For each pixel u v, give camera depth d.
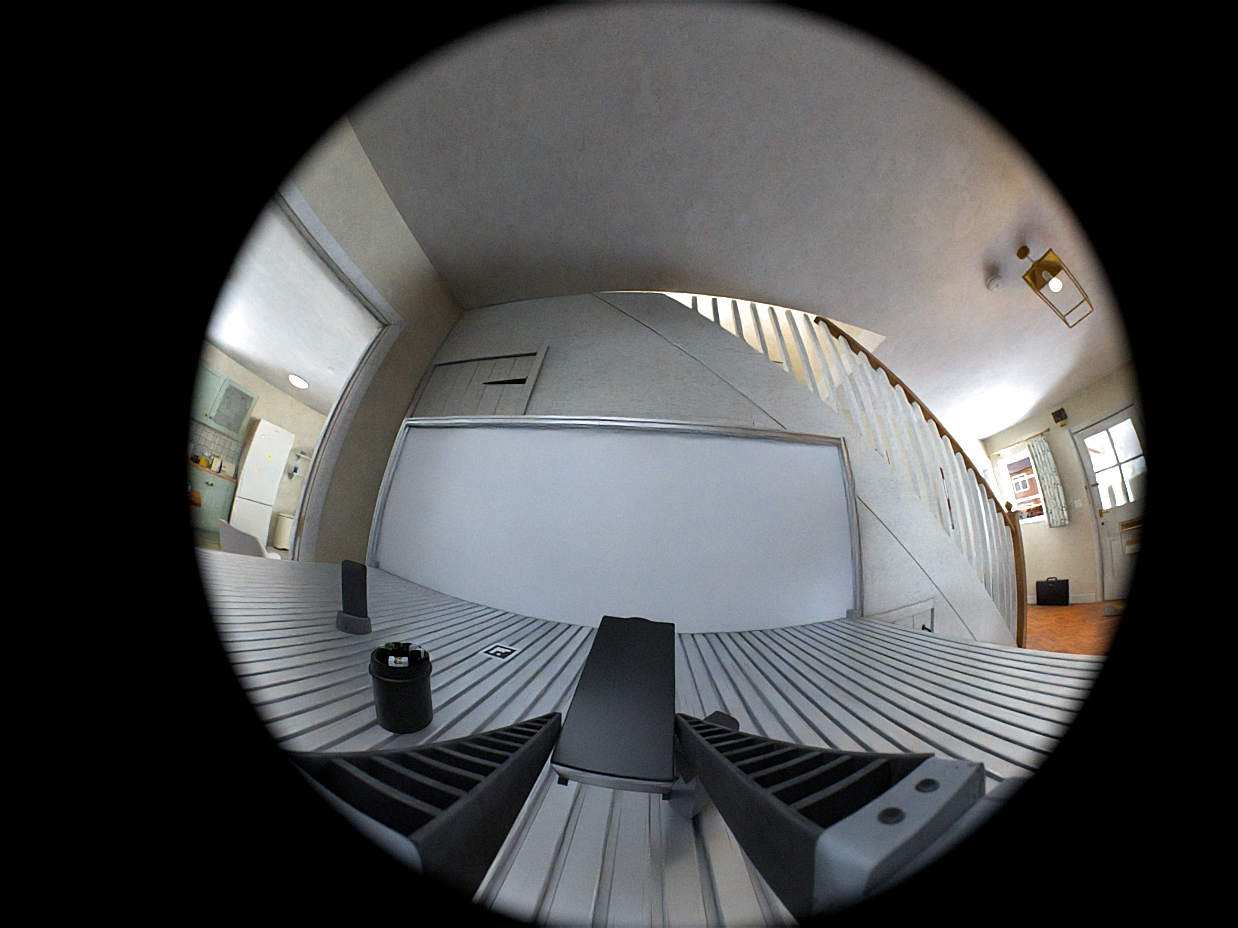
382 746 0.071
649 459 0.750
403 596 0.434
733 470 0.749
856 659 0.338
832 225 0.694
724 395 0.963
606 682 0.109
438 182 0.450
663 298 1.160
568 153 0.500
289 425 1.505
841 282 0.953
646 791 0.061
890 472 0.874
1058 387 0.801
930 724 0.122
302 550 0.363
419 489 0.676
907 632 0.386
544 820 0.073
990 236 0.371
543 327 1.082
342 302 0.765
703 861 0.053
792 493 0.732
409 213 0.516
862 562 0.633
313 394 1.585
